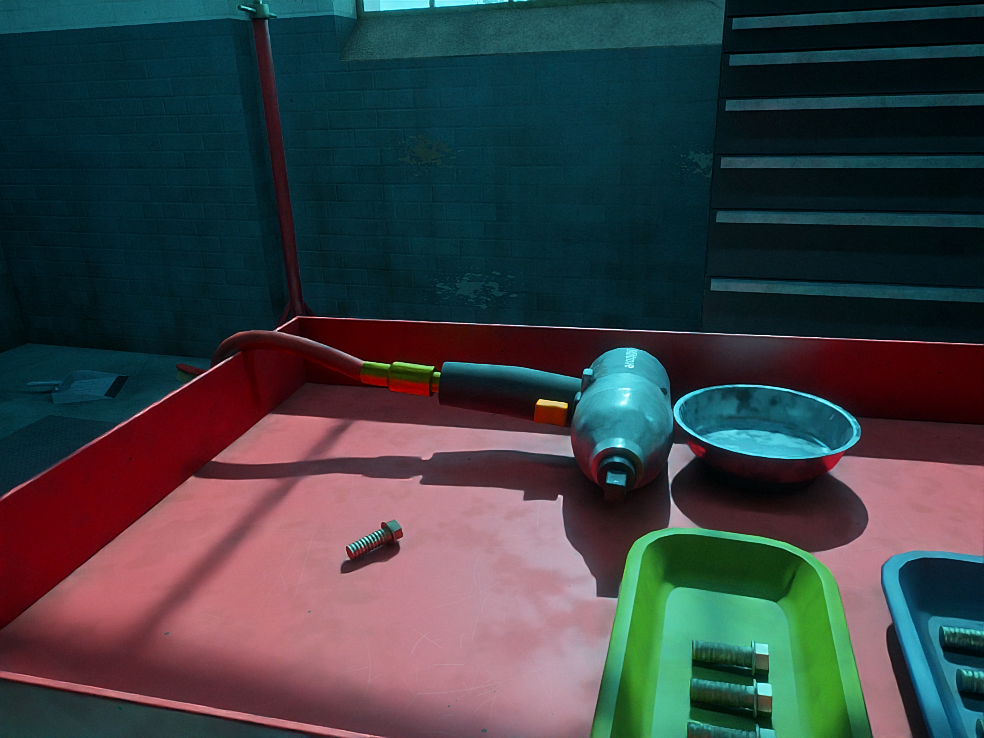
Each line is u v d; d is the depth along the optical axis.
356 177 2.785
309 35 2.640
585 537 0.462
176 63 2.725
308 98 2.727
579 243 2.624
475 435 0.606
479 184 2.654
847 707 0.301
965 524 0.464
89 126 2.937
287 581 0.429
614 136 2.458
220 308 3.071
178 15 2.654
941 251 1.742
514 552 0.449
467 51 2.511
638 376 0.528
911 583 0.387
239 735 0.249
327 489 0.529
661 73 2.346
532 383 0.558
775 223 1.827
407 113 2.637
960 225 1.681
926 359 0.590
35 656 0.376
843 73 1.670
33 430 2.503
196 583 0.429
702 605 0.394
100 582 0.433
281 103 2.766
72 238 3.168
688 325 2.615
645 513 0.487
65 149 3.011
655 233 2.533
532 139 2.541
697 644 0.353
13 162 3.114
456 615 0.396
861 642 0.369
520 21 2.531
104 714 0.261
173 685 0.354
